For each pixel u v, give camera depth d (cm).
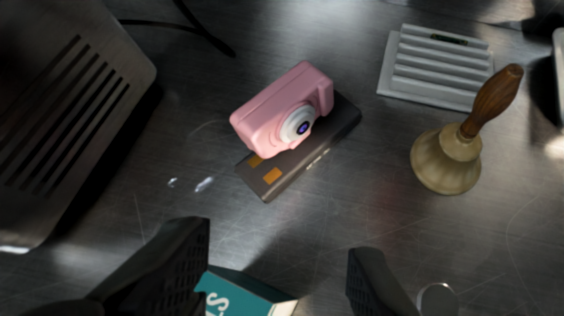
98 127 28.3
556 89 39.3
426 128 36.5
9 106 21.2
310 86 26.7
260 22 41.9
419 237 30.4
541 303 28.7
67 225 27.9
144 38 38.7
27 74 21.8
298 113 26.0
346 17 44.0
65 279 25.9
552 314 28.3
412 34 41.0
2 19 19.8
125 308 5.7
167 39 39.0
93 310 5.4
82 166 27.5
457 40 39.1
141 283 6.4
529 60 43.6
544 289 29.3
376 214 31.1
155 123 33.4
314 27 42.5
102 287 6.2
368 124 36.0
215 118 34.4
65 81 24.5
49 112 23.8
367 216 30.9
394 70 37.2
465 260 29.8
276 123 25.3
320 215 30.5
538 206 33.2
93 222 28.2
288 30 41.7
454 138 29.3
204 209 29.7
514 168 35.1
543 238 31.6
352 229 30.2
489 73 37.7
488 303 28.2
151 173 30.8
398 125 36.3
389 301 8.4
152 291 6.3
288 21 42.5
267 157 27.8
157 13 40.9
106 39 27.3
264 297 17.6
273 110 25.2
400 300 8.6
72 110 25.6
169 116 34.0
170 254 7.6
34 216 24.3
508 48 44.3
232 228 29.1
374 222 30.7
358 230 30.2
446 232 30.9
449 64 37.7
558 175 35.3
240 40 40.1
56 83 23.8
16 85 21.3
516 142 36.8
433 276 28.9
